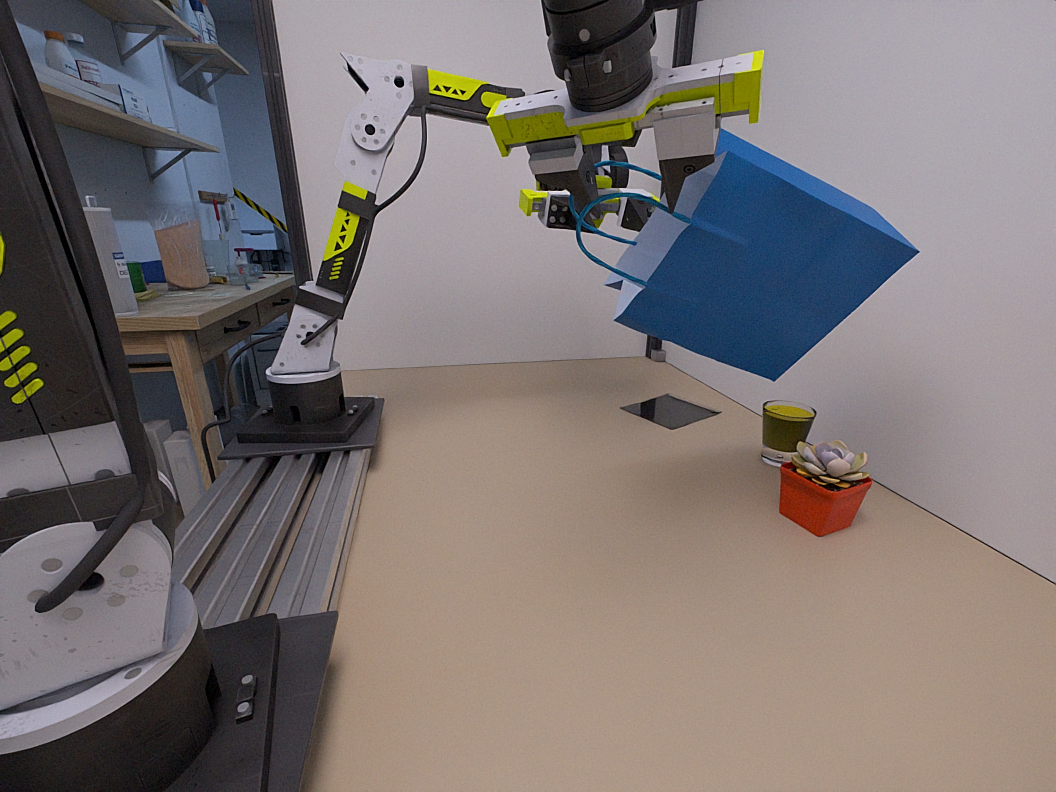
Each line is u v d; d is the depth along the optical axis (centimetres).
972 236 52.0
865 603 44.2
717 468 68.5
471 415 86.4
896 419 62.0
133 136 166.4
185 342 126.5
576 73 28.7
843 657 38.6
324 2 88.2
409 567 48.1
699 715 33.9
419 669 37.1
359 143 57.6
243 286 177.7
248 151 371.5
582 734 32.5
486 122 66.0
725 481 65.0
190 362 128.4
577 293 117.1
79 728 20.1
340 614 42.2
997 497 51.3
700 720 33.5
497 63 97.2
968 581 47.1
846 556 50.5
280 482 55.7
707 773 30.3
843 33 65.8
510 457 71.0
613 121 31.5
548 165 36.9
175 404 201.1
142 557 20.6
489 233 108.0
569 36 28.2
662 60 103.5
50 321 17.0
